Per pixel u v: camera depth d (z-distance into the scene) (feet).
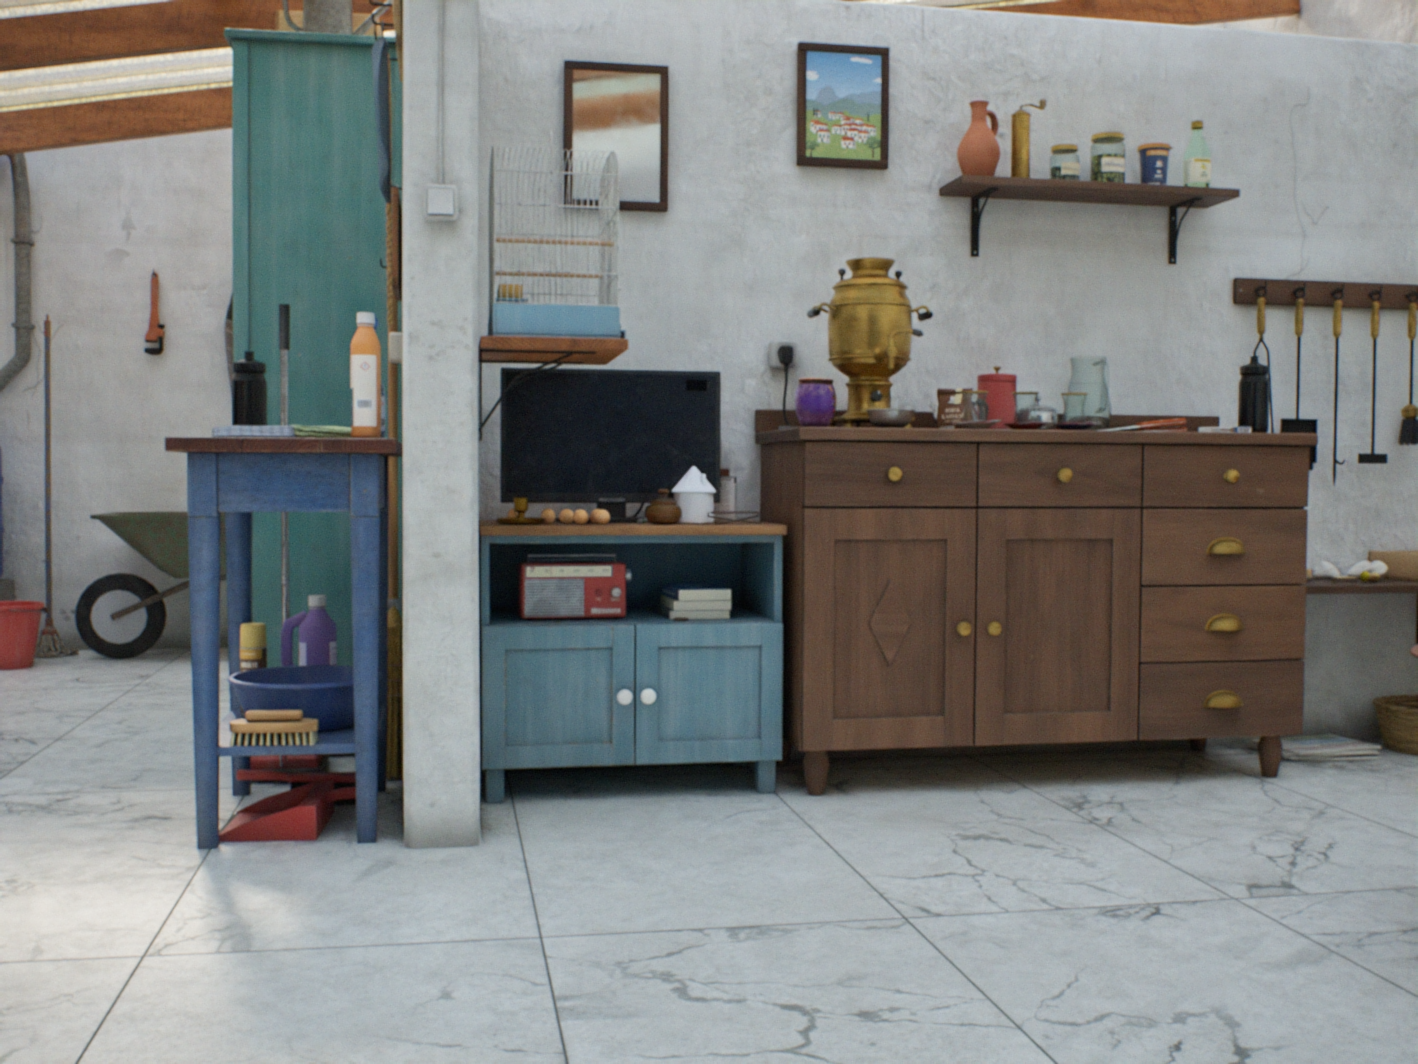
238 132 11.749
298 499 9.159
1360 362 13.007
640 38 11.709
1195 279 12.679
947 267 12.259
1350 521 13.051
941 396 11.491
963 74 12.222
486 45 11.484
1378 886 8.405
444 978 6.822
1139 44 12.493
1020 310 12.395
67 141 17.245
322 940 7.364
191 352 19.577
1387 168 12.980
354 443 9.072
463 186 9.084
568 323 9.304
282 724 9.184
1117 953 7.221
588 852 9.141
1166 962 7.084
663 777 11.439
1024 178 11.759
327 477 9.187
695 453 11.221
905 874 8.666
